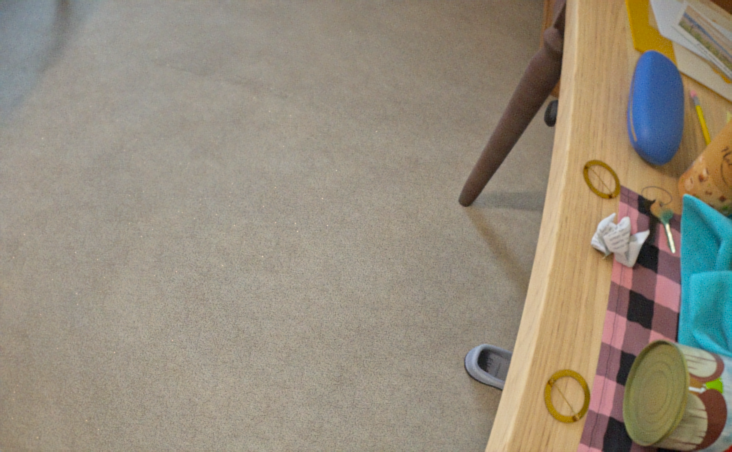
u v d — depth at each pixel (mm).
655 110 417
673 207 428
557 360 379
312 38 1419
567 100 473
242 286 1186
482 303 1194
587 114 454
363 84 1371
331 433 1097
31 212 1227
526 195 1287
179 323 1156
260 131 1311
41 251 1197
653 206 417
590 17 505
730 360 316
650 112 417
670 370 320
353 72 1383
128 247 1206
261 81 1362
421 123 1338
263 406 1110
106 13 1441
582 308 392
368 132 1322
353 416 1109
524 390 372
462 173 1297
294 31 1425
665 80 433
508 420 373
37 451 1060
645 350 355
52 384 1105
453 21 1473
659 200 420
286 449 1084
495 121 1355
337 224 1239
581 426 364
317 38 1419
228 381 1123
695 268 406
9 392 1095
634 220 419
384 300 1187
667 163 444
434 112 1352
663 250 412
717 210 395
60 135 1296
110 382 1112
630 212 422
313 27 1433
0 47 1400
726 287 363
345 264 1210
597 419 365
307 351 1148
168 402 1105
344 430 1100
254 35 1416
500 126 975
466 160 1309
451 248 1232
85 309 1158
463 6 1501
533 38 1476
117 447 1072
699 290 379
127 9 1446
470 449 1094
